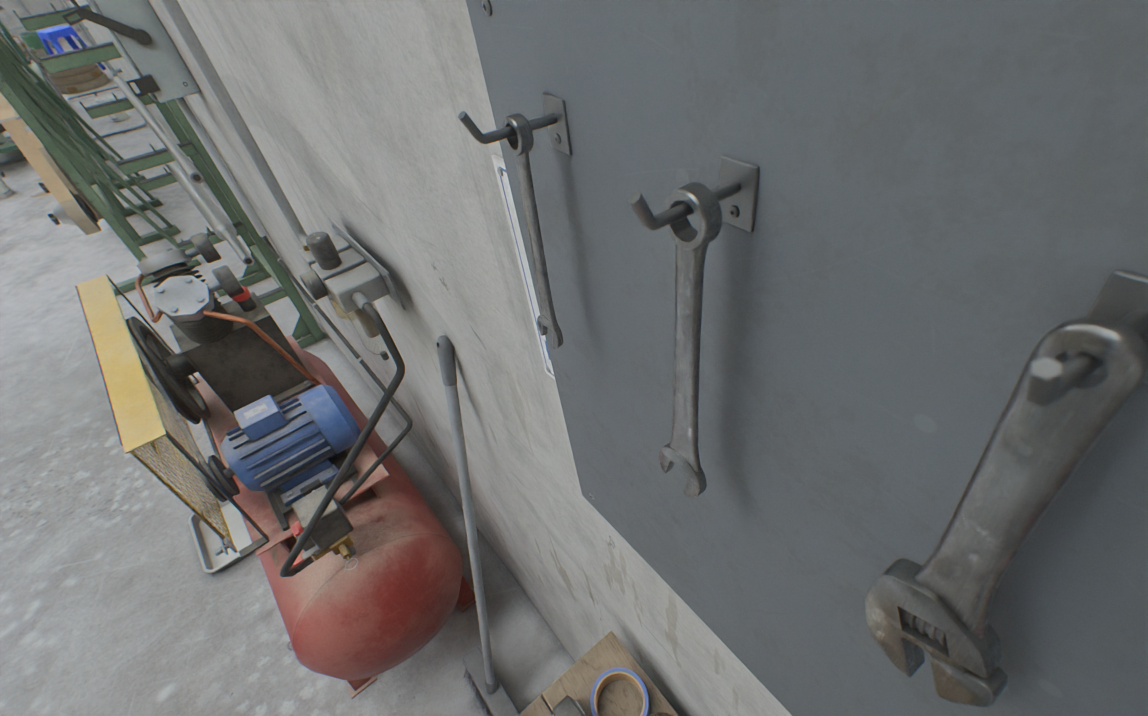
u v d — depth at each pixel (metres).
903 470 0.296
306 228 1.762
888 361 0.269
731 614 0.567
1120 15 0.163
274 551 1.629
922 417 0.270
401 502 1.690
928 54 0.199
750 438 0.386
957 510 0.235
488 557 2.180
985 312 0.225
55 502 2.696
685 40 0.271
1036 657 0.295
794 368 0.318
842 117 0.230
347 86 0.769
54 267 4.274
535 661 1.898
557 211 0.440
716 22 0.254
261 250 2.914
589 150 0.369
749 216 0.287
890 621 0.294
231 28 1.137
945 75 0.198
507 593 2.070
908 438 0.283
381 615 1.511
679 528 0.562
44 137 3.398
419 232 0.848
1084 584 0.254
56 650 2.193
